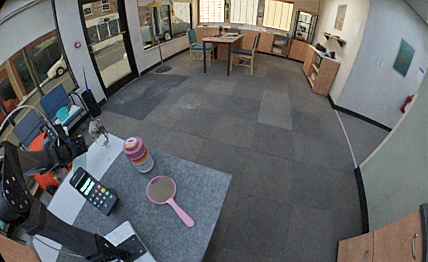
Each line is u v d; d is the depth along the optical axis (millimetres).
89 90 1732
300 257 750
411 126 499
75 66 1392
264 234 932
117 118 1893
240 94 2348
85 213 356
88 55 1550
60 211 318
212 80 2706
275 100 2263
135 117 1906
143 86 2595
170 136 1660
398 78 1142
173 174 530
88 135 1623
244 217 1043
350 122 1956
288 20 3486
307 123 1881
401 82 1134
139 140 471
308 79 2998
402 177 519
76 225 307
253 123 1846
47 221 94
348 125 1893
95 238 205
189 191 484
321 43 2892
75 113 1291
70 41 1117
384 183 728
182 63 3477
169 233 372
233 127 1786
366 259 344
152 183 485
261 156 1483
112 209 356
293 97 2375
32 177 773
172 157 586
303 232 903
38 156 145
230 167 1389
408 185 423
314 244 807
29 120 772
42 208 98
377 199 750
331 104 2283
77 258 213
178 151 1510
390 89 1364
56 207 322
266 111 2038
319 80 2374
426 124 316
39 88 1557
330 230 865
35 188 709
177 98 2241
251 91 2435
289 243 853
